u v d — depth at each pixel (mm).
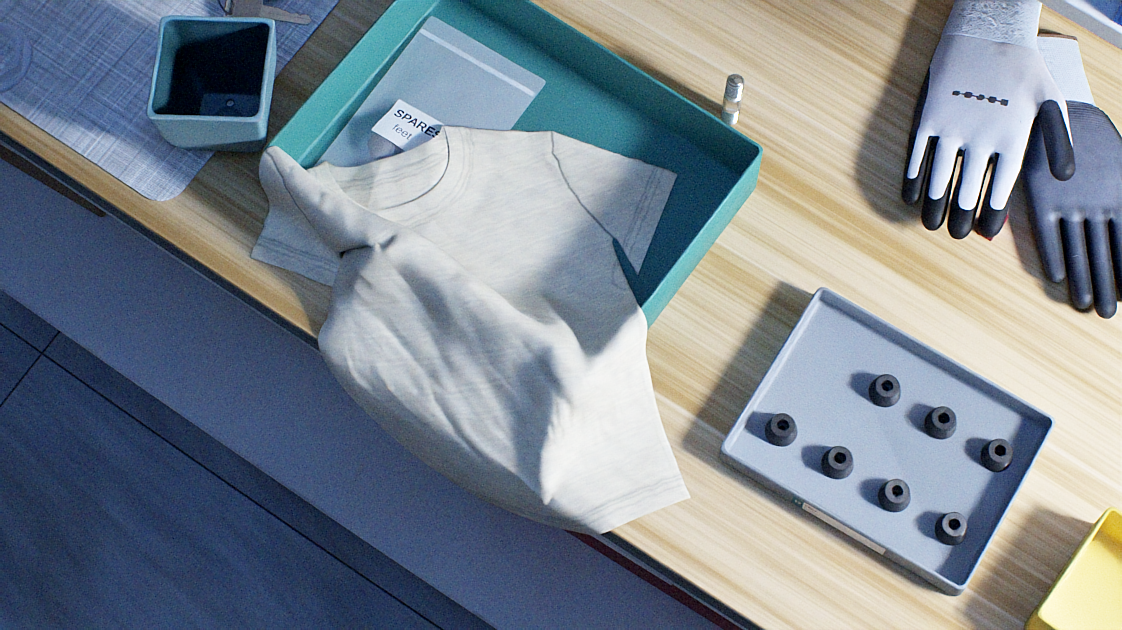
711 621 1935
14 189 2131
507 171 1459
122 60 1502
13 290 2084
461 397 1381
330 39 1510
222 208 1454
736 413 1391
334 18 1517
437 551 1972
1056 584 1295
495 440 1375
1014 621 1331
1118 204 1429
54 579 2248
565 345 1344
